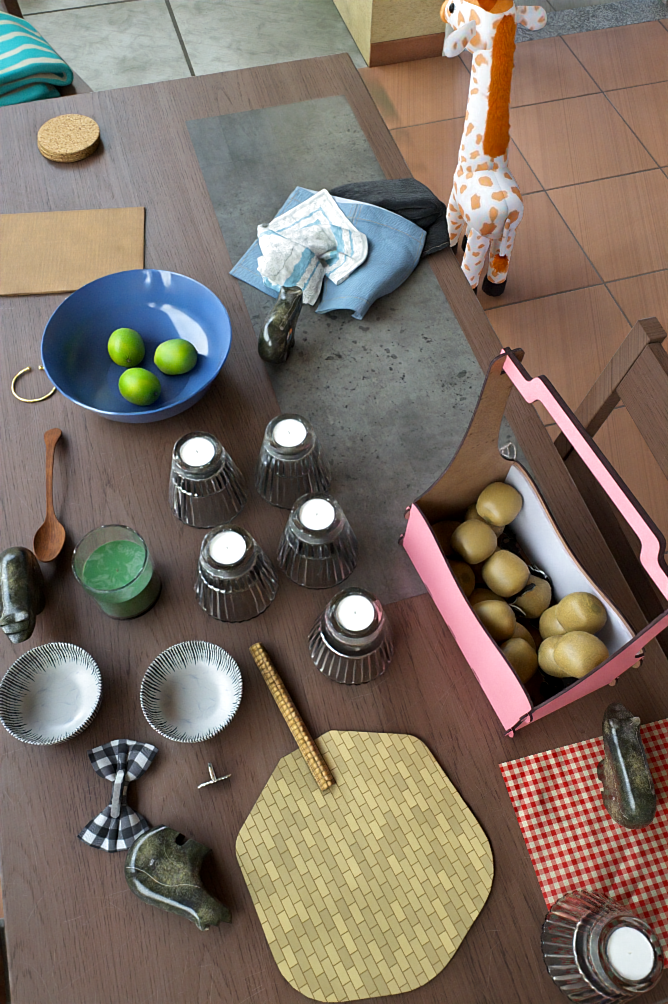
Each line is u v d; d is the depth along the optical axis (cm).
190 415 100.0
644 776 73.0
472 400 102.3
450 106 253.6
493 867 74.9
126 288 102.4
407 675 83.9
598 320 209.4
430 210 113.3
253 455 97.2
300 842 75.1
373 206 113.1
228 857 74.7
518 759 79.8
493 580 82.7
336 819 76.2
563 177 237.8
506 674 74.6
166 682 81.8
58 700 81.1
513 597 84.3
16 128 127.1
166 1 279.7
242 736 80.3
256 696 82.4
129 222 116.5
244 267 112.4
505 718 79.9
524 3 284.9
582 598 76.9
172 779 78.0
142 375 96.4
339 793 77.3
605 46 272.8
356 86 135.1
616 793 74.3
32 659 80.6
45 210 117.8
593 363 202.0
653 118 253.3
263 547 91.0
